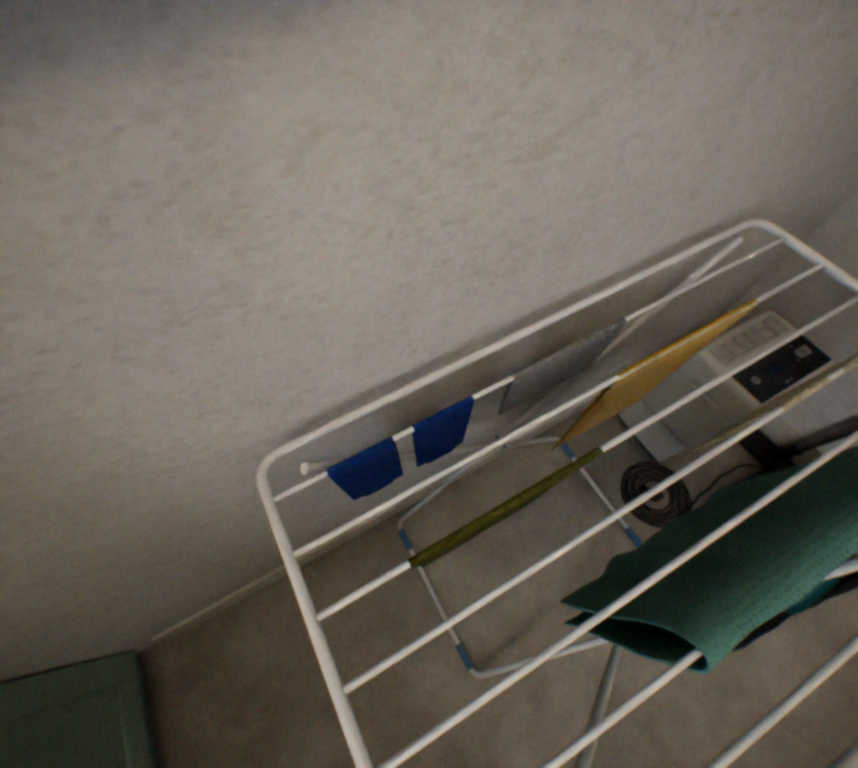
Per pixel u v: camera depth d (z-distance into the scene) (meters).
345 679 1.091
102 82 0.165
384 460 0.507
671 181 0.461
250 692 1.082
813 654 1.095
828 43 0.394
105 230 0.211
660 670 1.086
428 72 0.227
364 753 0.332
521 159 0.317
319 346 0.385
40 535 0.411
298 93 0.203
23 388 0.263
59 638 0.698
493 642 1.125
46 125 0.167
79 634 0.734
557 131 0.311
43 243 0.202
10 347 0.236
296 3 0.175
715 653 0.354
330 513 0.921
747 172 0.542
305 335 0.361
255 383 0.382
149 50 0.164
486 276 0.430
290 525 0.838
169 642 1.142
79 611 0.640
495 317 0.521
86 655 0.876
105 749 0.854
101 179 0.192
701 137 0.418
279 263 0.283
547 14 0.233
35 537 0.410
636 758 1.001
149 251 0.231
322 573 1.219
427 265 0.366
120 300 0.247
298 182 0.242
